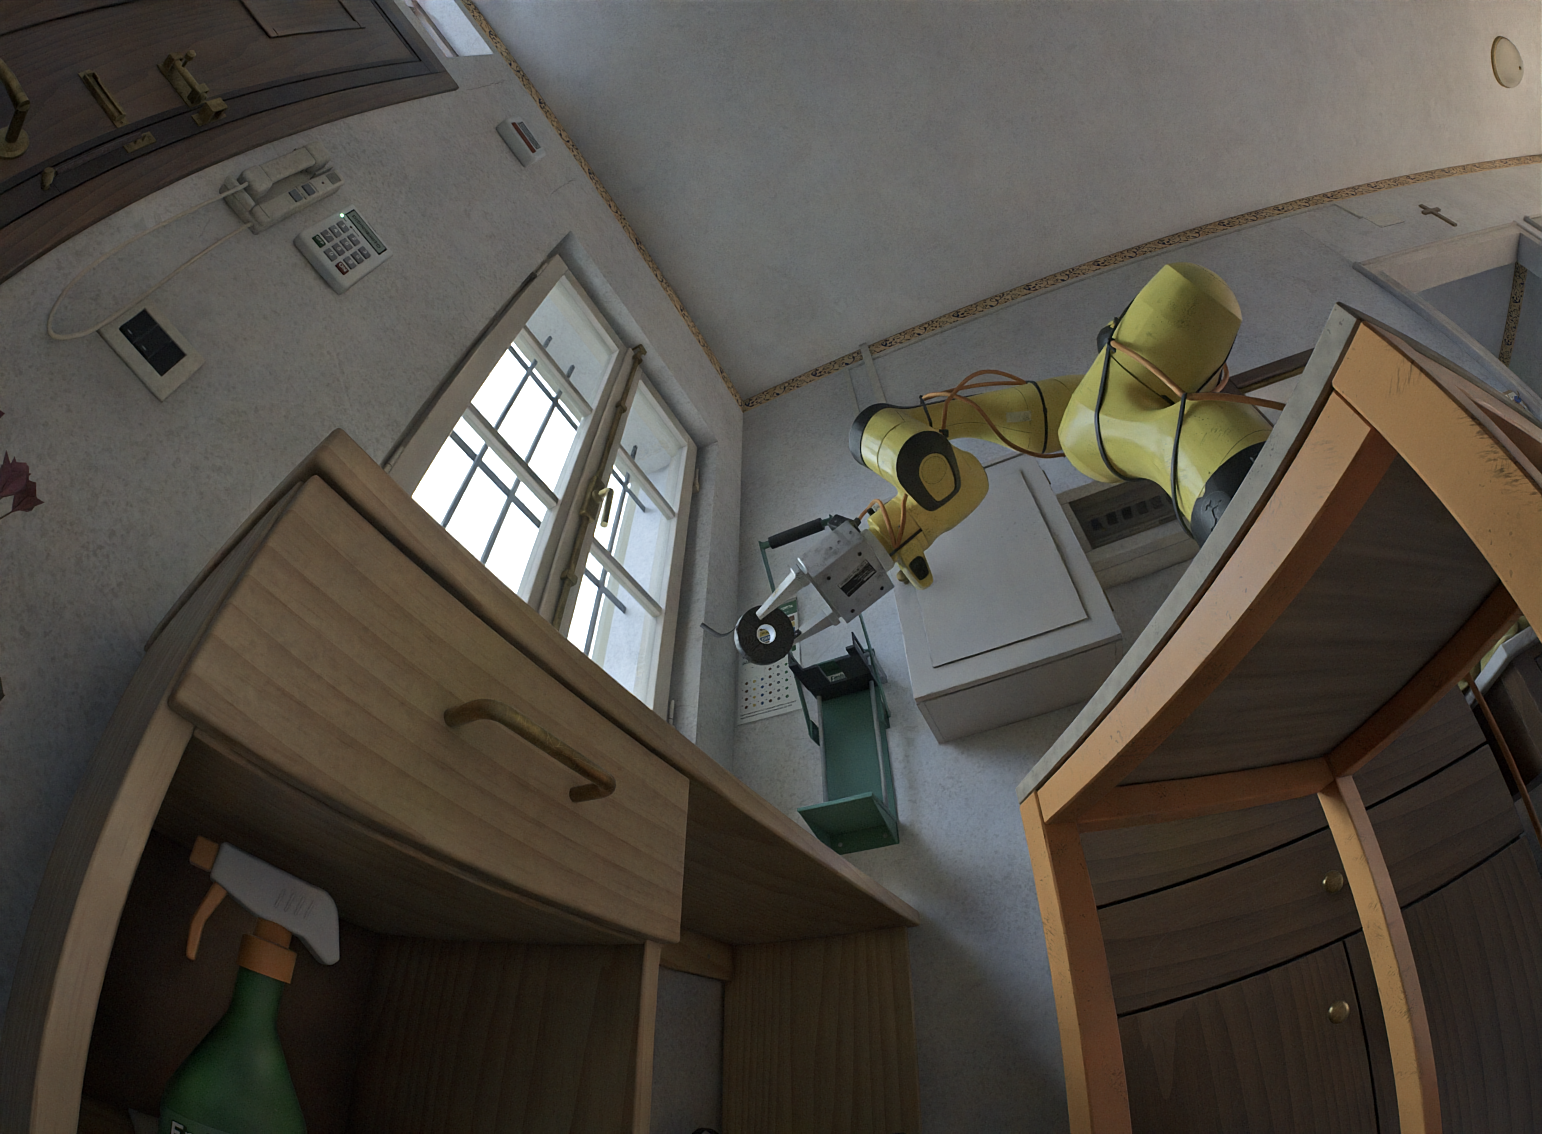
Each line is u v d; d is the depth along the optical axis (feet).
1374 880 1.062
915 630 3.591
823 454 6.224
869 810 3.361
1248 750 1.275
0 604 0.841
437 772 0.858
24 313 0.921
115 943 0.858
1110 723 1.060
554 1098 1.045
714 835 1.873
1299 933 1.410
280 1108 0.590
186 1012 0.947
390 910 1.230
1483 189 3.126
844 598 2.827
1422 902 1.150
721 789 1.630
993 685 3.214
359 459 0.882
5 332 0.862
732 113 5.212
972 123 5.132
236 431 1.707
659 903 1.228
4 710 0.798
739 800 1.700
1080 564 3.265
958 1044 2.530
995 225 5.964
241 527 0.945
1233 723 1.153
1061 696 3.316
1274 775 1.336
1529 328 4.316
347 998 1.408
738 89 5.020
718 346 7.272
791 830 1.948
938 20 4.344
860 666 4.011
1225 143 4.701
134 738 0.545
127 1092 0.673
